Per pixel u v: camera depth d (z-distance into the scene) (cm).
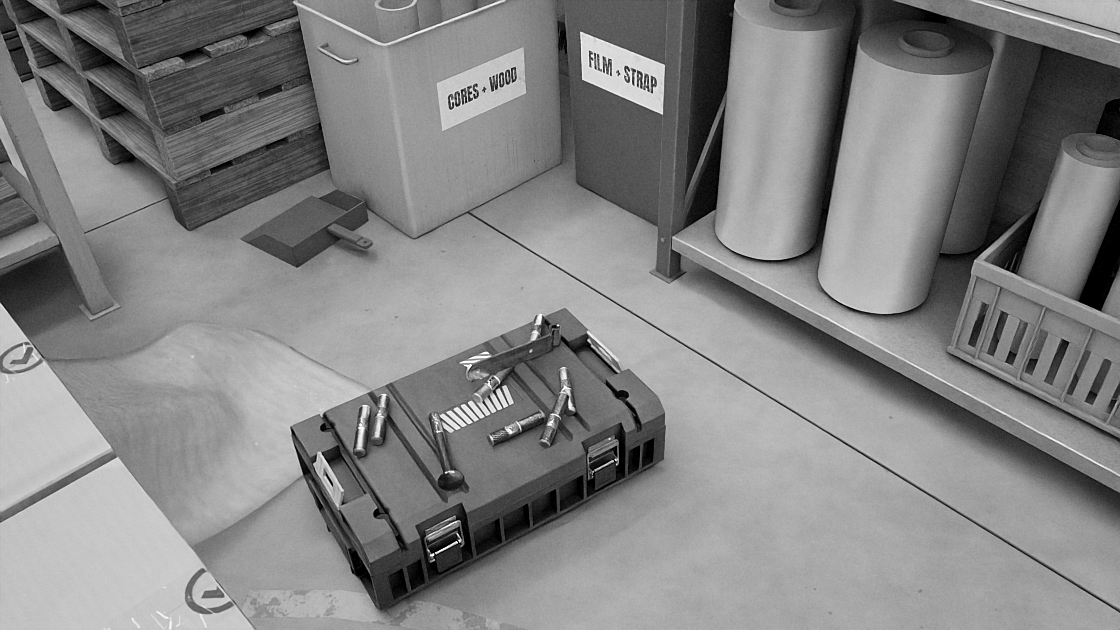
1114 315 154.2
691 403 184.1
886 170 164.3
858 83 162.1
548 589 152.7
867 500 164.6
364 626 148.4
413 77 206.5
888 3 179.9
